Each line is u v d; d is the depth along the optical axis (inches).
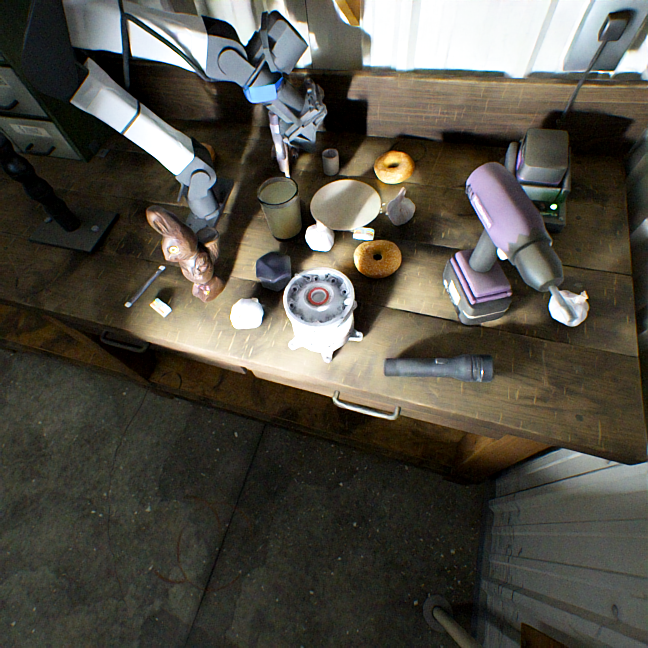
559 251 27.75
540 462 37.60
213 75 23.68
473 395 23.47
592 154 31.74
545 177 27.31
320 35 31.57
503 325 25.49
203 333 27.83
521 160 28.17
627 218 28.48
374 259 29.30
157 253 32.20
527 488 39.71
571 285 26.34
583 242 27.89
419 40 29.80
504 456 34.63
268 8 31.03
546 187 27.64
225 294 29.28
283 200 27.97
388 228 30.59
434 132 34.11
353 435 48.80
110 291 30.77
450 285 25.95
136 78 38.51
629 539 23.33
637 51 26.83
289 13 30.21
